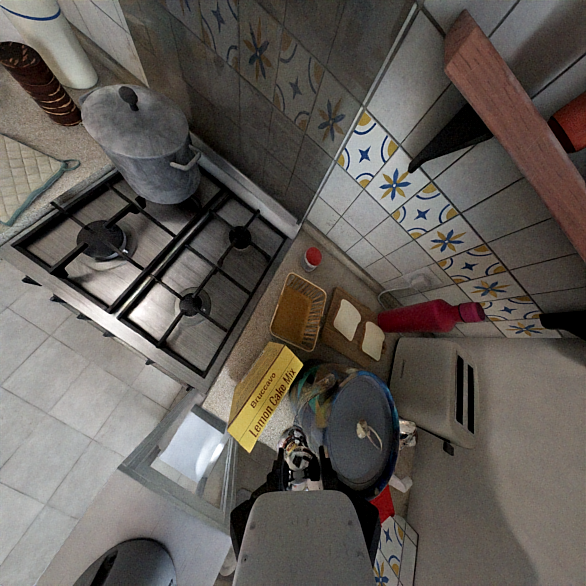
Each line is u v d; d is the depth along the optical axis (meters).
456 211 0.304
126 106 0.288
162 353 0.362
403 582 0.391
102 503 0.323
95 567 0.288
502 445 0.371
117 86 0.303
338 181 0.389
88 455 0.809
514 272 0.323
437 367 0.426
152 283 0.385
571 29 0.143
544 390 0.355
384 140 0.285
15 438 0.734
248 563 0.088
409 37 0.194
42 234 0.334
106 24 0.376
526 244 0.280
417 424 0.434
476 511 0.356
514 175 0.230
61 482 0.753
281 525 0.106
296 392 0.380
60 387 0.833
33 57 0.310
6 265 0.867
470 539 0.343
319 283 0.545
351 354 0.501
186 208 0.464
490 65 0.107
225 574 0.846
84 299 0.334
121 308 0.354
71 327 0.908
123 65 0.442
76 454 0.794
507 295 0.366
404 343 0.558
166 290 0.396
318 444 0.251
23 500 0.698
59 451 0.776
